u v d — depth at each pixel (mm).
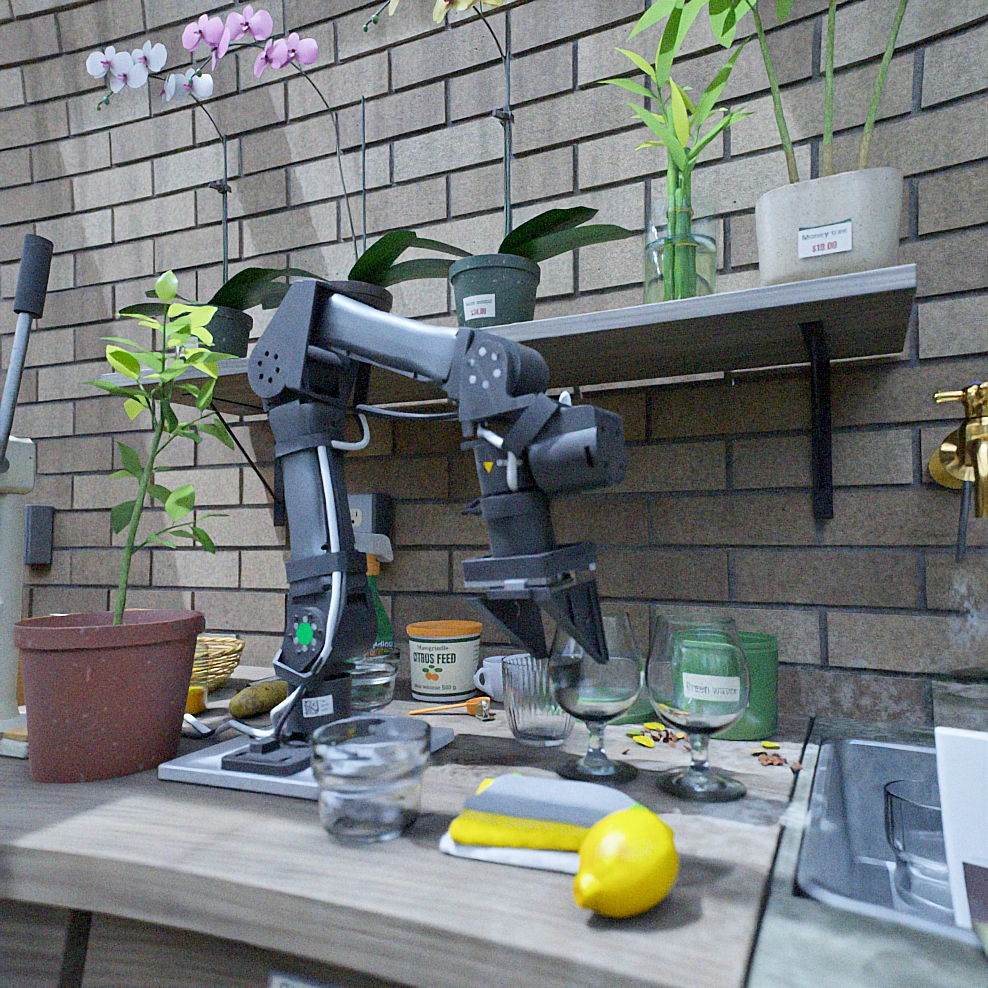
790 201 763
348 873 500
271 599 1330
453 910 450
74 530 1545
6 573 899
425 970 438
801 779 686
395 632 1223
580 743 796
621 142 1101
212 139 1432
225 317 1149
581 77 1131
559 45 1156
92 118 1563
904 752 792
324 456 738
